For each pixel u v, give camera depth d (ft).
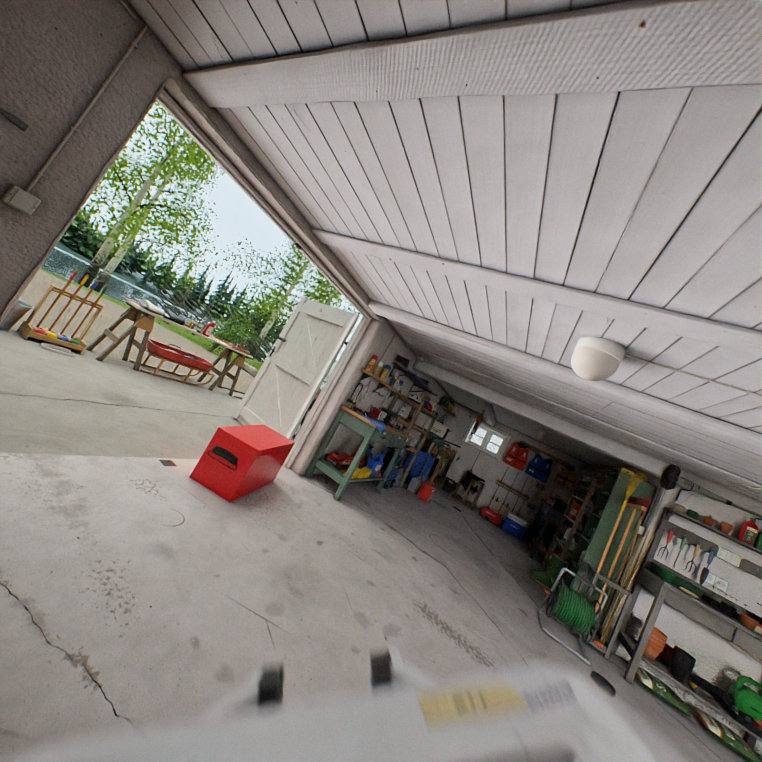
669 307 3.803
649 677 8.227
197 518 5.550
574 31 1.933
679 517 9.686
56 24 3.205
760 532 8.730
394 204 4.603
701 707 8.384
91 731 2.459
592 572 10.447
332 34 2.755
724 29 1.648
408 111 3.087
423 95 2.786
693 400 5.631
